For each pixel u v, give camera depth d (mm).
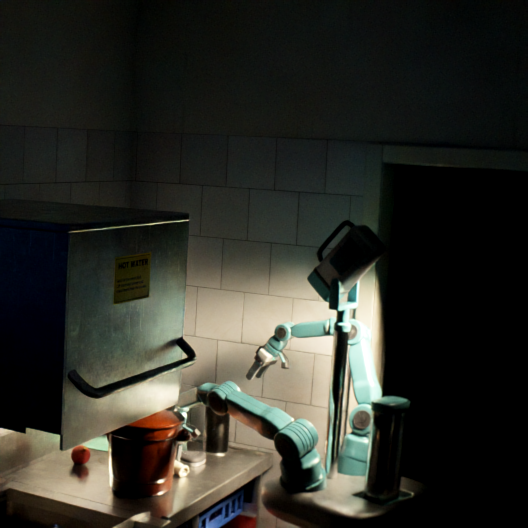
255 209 3993
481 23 3477
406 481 3379
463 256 8064
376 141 3716
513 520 5718
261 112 3958
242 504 4023
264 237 3979
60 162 3846
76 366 2699
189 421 4201
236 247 4046
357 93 3745
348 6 3741
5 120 3550
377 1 3679
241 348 4057
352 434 3497
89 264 2712
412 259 8238
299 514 3206
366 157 3725
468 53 3510
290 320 3938
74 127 3910
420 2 3592
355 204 3771
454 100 3549
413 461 6164
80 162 3959
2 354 2751
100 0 3989
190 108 4124
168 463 3496
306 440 3238
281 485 3320
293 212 3908
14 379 2734
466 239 8043
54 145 3804
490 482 6422
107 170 4128
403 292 8294
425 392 8288
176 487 3597
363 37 3718
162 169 4206
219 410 3480
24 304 2702
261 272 3993
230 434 4102
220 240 4082
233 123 4026
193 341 4172
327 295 3351
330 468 3393
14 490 3523
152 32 4197
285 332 3795
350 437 3486
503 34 3438
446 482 6430
